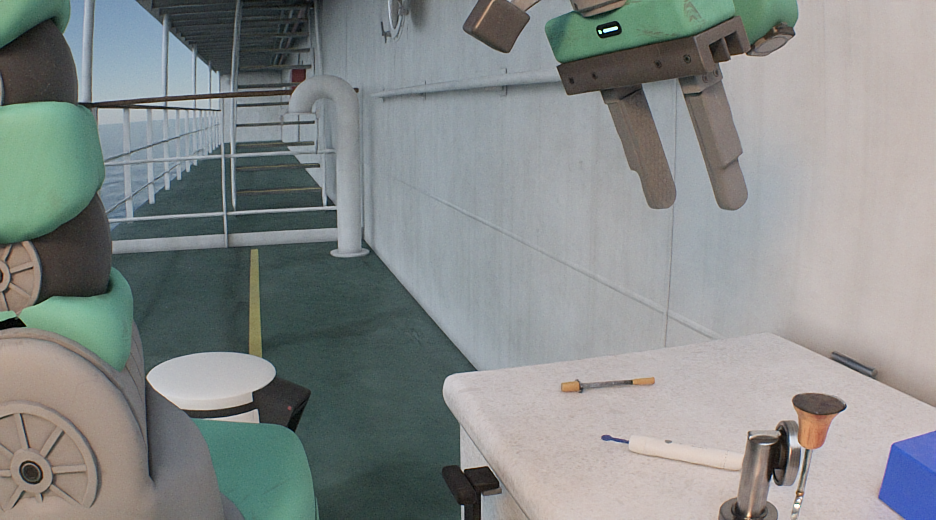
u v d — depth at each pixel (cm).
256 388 121.1
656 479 57.1
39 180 23.0
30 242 23.6
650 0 34.2
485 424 69.4
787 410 69.5
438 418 212.0
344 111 427.9
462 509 81.9
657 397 74.7
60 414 22.5
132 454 24.3
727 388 76.4
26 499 22.0
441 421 209.9
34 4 22.0
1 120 21.9
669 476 57.5
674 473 58.0
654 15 34.5
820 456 58.7
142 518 24.9
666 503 53.1
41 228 23.5
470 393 76.6
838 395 72.3
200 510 29.1
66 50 26.0
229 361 131.4
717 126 37.2
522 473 59.6
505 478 61.8
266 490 38.6
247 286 365.3
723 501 52.7
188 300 334.9
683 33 33.7
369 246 475.3
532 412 71.5
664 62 35.7
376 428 203.8
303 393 125.4
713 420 68.3
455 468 64.7
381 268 411.0
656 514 51.6
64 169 23.6
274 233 479.0
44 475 22.2
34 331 23.3
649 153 42.8
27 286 23.8
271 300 339.3
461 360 262.6
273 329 294.2
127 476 24.2
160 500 25.9
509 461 62.2
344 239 443.5
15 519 21.6
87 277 26.6
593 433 66.5
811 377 78.3
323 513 156.0
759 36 39.8
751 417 68.4
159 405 34.2
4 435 21.4
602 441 64.7
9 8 21.2
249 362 131.9
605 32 37.7
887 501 48.6
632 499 54.0
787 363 83.4
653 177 43.1
